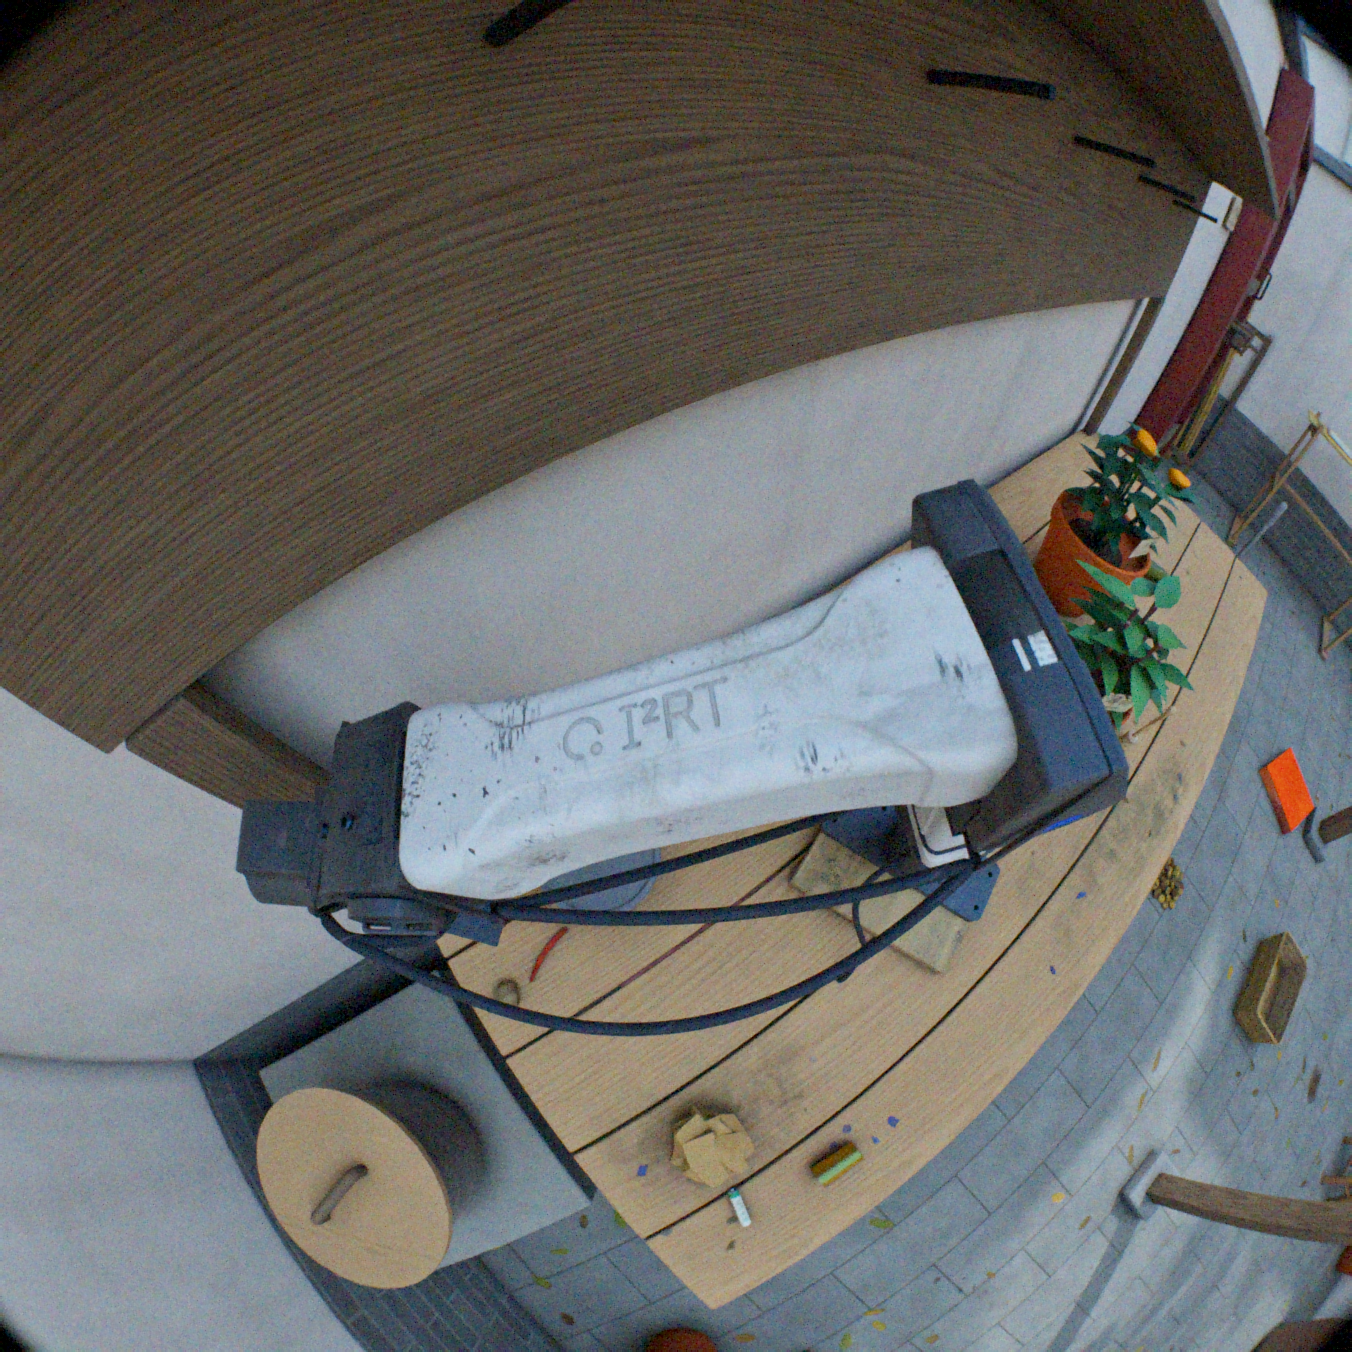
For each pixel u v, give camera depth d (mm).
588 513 354
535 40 88
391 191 113
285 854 201
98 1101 333
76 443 97
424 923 192
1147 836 509
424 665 363
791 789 132
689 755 135
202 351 113
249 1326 229
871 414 461
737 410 359
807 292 253
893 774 122
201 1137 478
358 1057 735
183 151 57
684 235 189
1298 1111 644
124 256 69
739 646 143
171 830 288
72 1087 303
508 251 157
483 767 155
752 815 152
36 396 74
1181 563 732
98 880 254
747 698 134
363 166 100
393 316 152
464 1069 740
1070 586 611
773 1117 406
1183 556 742
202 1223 337
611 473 338
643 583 457
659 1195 369
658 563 448
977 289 325
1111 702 446
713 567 507
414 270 142
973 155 205
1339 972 857
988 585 136
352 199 108
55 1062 301
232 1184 457
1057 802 109
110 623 148
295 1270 405
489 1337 567
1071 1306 565
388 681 350
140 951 336
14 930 195
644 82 118
